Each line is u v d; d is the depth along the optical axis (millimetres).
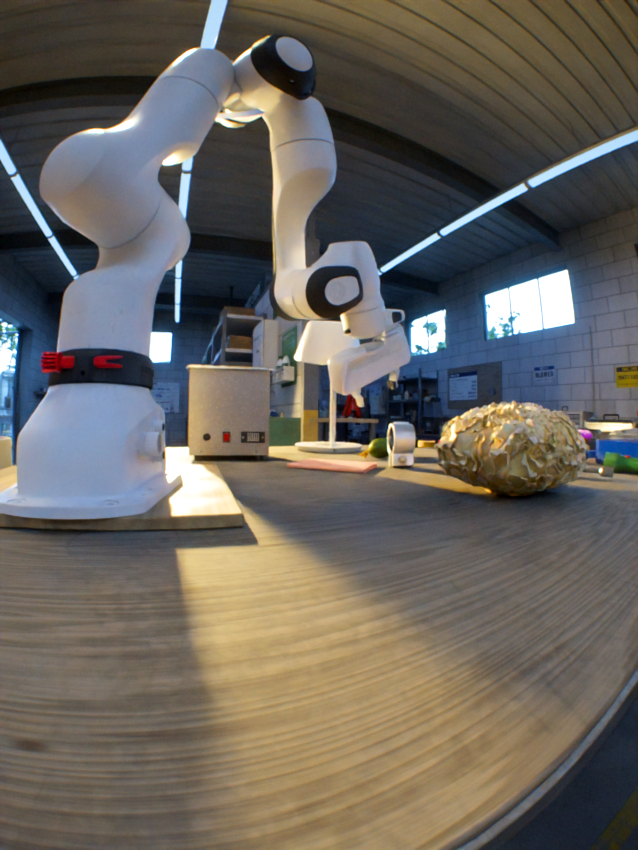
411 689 86
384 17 1032
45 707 61
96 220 274
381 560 195
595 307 2901
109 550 189
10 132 1474
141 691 80
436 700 80
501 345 4349
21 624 96
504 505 312
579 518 244
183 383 7621
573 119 1412
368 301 582
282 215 536
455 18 912
